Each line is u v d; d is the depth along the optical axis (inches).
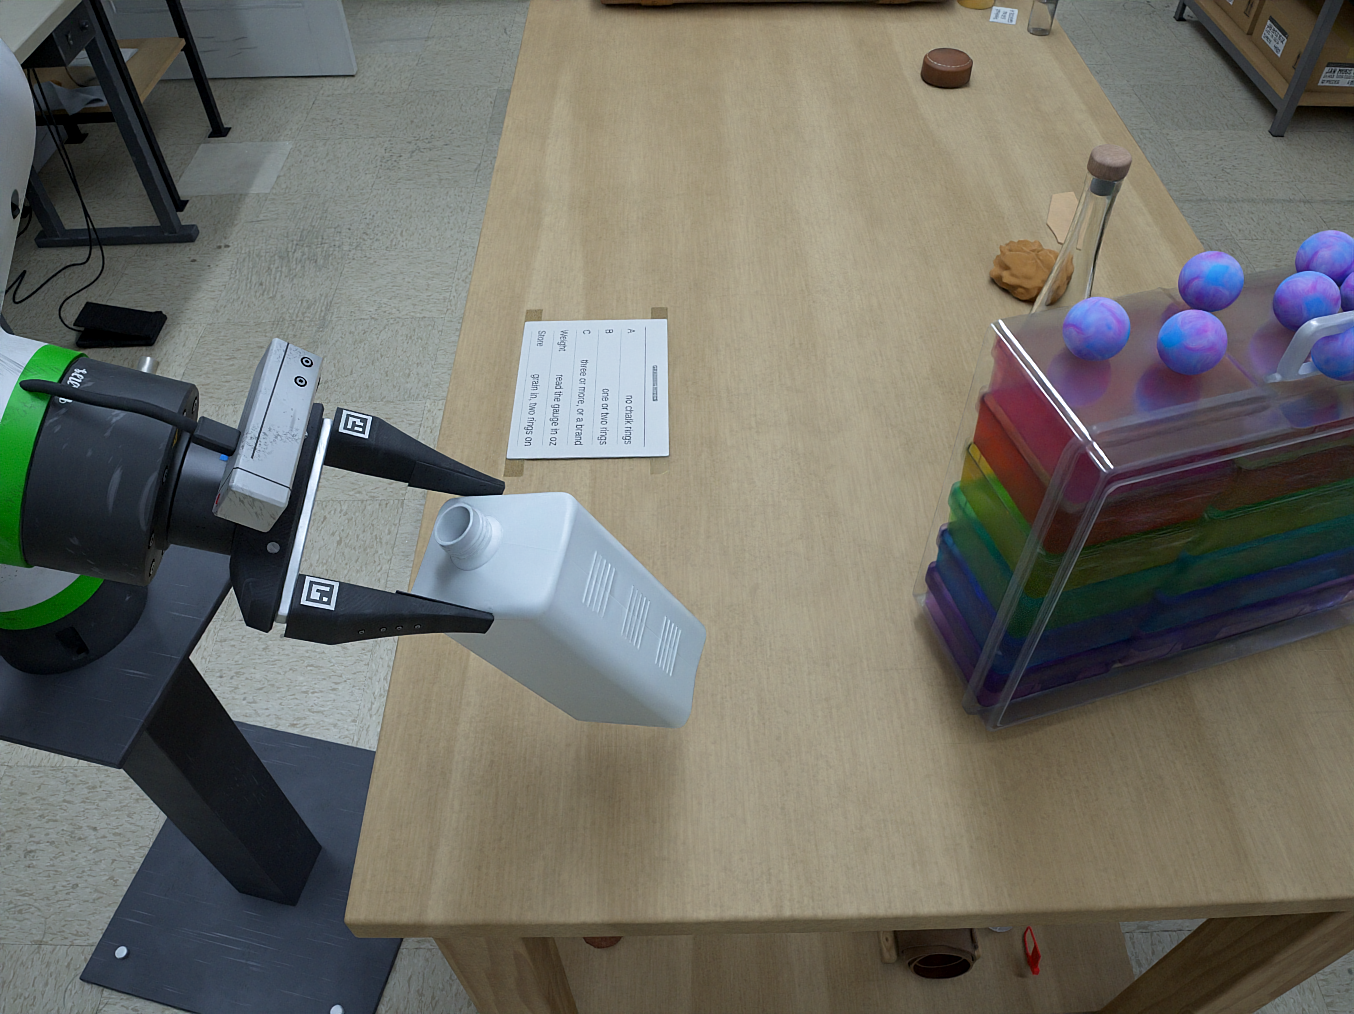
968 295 42.70
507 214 47.13
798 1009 49.31
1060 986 49.78
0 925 59.61
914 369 39.57
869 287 43.11
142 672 38.55
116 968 57.55
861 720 29.35
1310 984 56.67
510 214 47.13
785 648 31.04
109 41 97.61
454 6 148.30
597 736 29.10
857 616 31.80
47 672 38.37
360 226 109.35
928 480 35.63
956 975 49.36
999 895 25.88
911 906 25.74
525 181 49.06
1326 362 21.04
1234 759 28.31
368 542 79.67
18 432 16.07
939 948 47.78
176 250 106.97
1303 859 26.31
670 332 41.21
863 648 31.00
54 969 57.93
